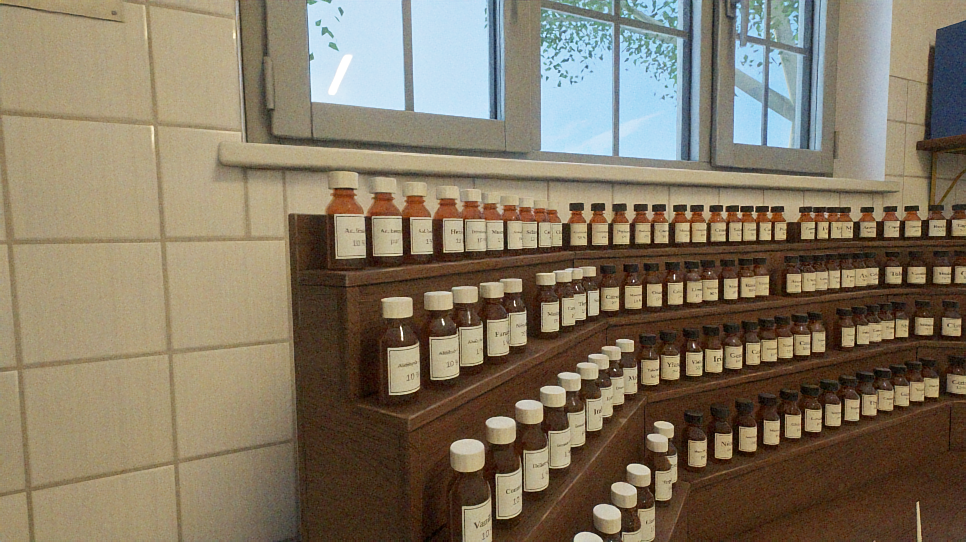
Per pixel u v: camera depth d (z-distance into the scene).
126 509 0.611
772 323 0.818
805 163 1.319
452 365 0.399
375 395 0.390
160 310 0.615
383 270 0.402
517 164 0.795
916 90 1.343
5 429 0.558
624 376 0.660
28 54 0.550
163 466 0.627
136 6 0.589
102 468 0.598
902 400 0.882
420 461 0.358
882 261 1.106
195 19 0.615
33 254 0.560
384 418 0.354
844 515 0.736
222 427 0.652
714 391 0.747
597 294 0.706
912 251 1.059
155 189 0.606
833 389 0.795
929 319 0.998
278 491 0.687
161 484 0.626
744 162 1.216
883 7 1.288
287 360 0.682
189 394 0.634
